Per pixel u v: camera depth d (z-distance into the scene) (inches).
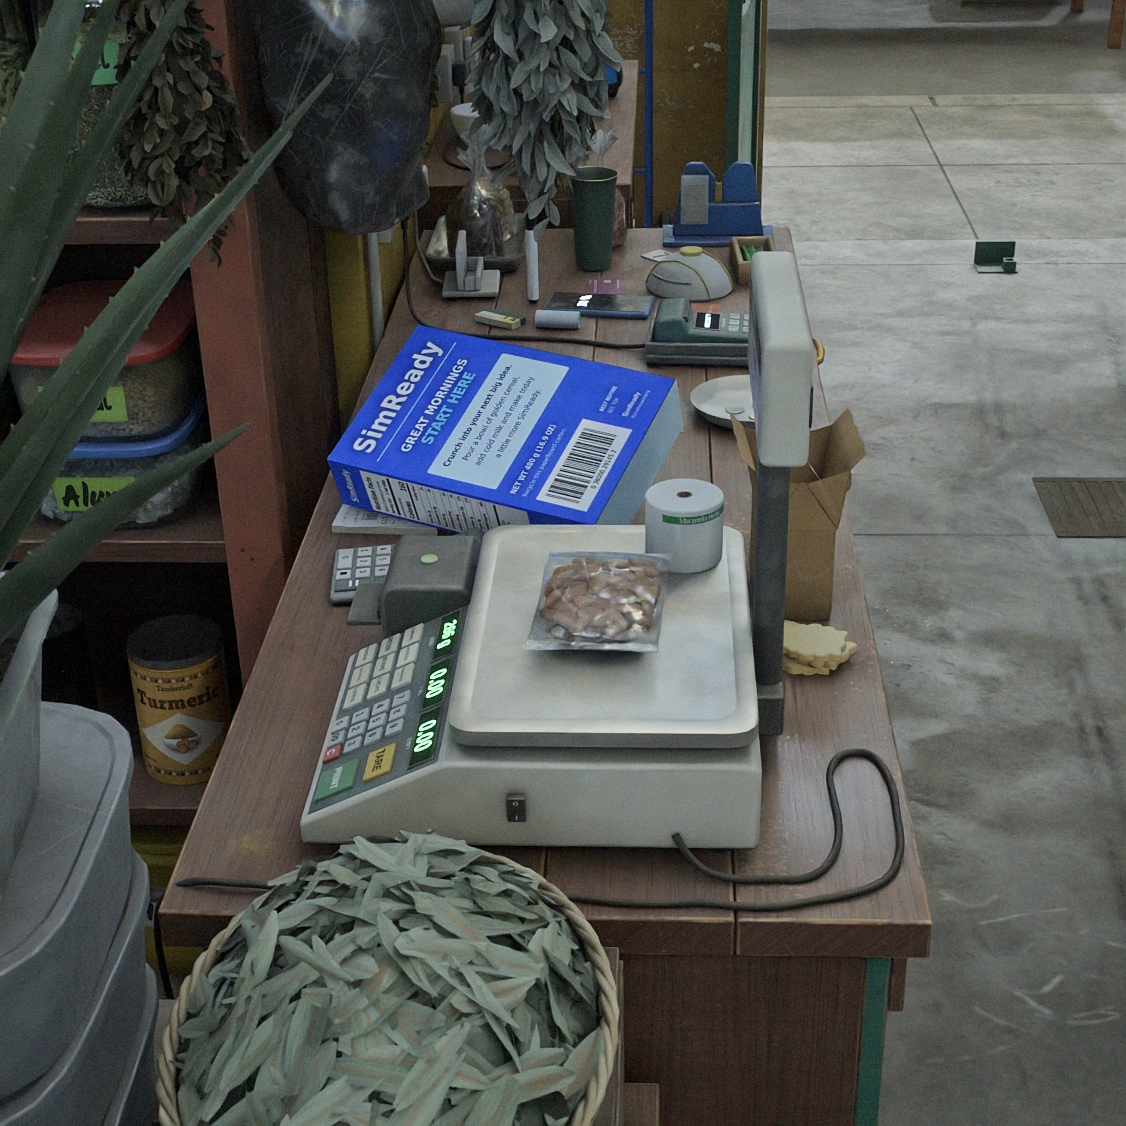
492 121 77.75
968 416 174.88
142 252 89.91
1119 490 159.07
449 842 45.34
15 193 31.55
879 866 54.11
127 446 82.81
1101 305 201.70
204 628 92.73
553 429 72.74
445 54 120.80
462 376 75.55
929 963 104.39
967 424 173.17
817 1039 55.07
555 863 54.63
